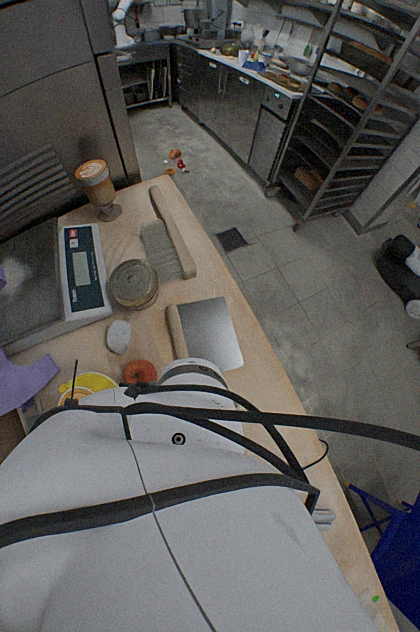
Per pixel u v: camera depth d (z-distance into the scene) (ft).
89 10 0.410
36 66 0.547
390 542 1.961
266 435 1.278
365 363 4.545
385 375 4.504
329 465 1.240
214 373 0.661
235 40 3.654
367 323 4.824
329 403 4.247
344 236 5.507
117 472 0.165
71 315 1.181
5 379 0.967
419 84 1.663
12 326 1.037
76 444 0.191
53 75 0.648
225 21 3.667
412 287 4.640
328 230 5.498
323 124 2.917
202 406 0.460
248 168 5.940
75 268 1.286
